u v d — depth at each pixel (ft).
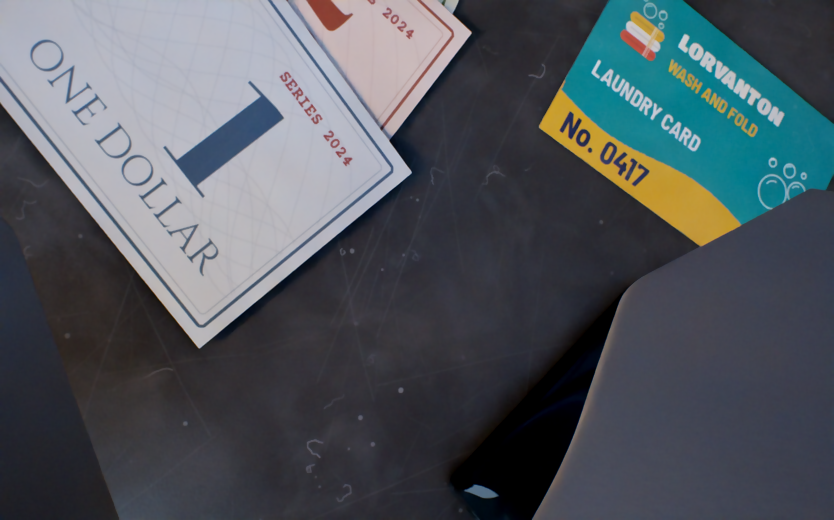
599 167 0.963
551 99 0.951
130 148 0.817
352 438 0.883
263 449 0.857
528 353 0.939
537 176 0.945
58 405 0.336
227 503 0.847
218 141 0.840
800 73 1.044
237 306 0.841
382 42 0.891
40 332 0.330
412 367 0.902
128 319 0.823
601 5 0.970
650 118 0.983
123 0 0.817
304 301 0.871
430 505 0.905
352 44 0.882
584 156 0.958
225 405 0.848
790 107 1.036
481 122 0.928
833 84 1.058
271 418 0.860
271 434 0.860
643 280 0.187
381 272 0.894
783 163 1.032
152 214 0.821
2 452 0.298
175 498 0.833
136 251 0.817
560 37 0.955
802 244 0.203
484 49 0.930
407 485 0.899
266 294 0.861
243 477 0.852
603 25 0.967
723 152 1.009
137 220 0.817
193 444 0.839
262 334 0.859
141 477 0.825
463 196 0.921
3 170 0.795
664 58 0.989
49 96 0.798
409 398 0.901
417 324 0.904
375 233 0.893
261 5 0.854
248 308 0.855
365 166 0.879
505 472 0.888
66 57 0.803
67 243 0.809
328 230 0.867
